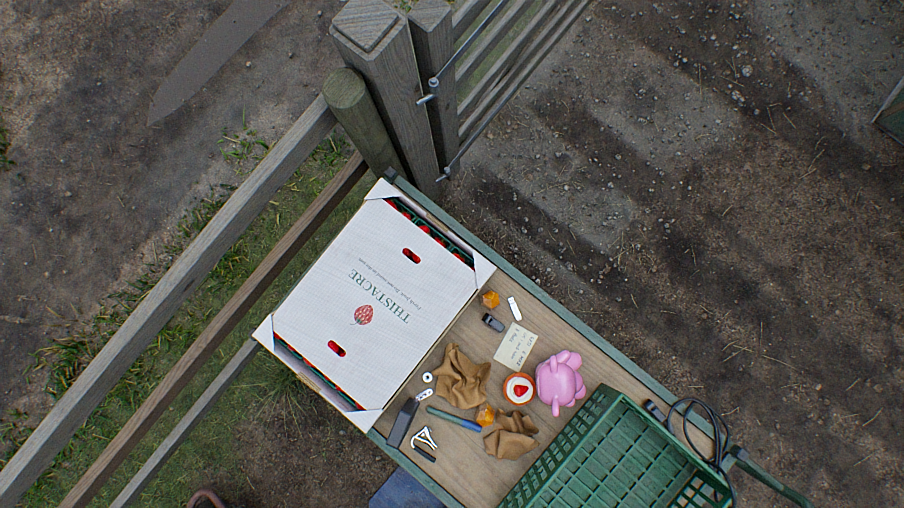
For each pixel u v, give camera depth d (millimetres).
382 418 1169
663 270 2074
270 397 1982
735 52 2179
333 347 1092
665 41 2203
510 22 1407
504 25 1382
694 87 2166
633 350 2040
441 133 1539
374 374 1070
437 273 1090
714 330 2036
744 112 2146
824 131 2119
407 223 1107
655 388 1140
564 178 2143
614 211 2116
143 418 1359
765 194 2095
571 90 2191
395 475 2012
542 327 1179
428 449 1156
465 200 2149
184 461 2065
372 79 972
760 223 2081
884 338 1999
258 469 2048
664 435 1026
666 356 2030
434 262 1093
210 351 1431
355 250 1105
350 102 964
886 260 2037
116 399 2106
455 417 1150
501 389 1165
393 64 967
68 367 2125
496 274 1200
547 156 2159
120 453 1372
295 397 1959
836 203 2072
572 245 2108
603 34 2218
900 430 1952
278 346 1121
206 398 1723
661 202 2112
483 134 2184
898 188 2074
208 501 1877
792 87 2147
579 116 2176
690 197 2109
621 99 2177
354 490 2021
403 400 1172
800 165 2102
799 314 2028
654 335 2045
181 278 1031
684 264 2075
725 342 2027
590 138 2161
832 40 2168
